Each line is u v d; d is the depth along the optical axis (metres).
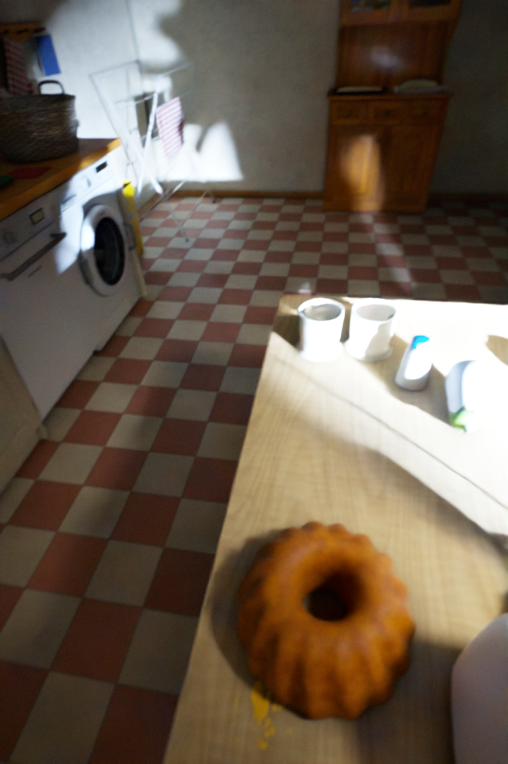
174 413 1.962
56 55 2.523
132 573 1.409
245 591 0.546
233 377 2.137
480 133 3.521
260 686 0.512
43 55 2.413
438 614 0.564
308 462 0.760
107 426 1.918
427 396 0.874
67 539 1.511
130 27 3.436
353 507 0.689
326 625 0.475
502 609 0.565
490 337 1.017
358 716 0.475
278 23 3.287
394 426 0.816
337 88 3.295
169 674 1.190
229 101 3.678
